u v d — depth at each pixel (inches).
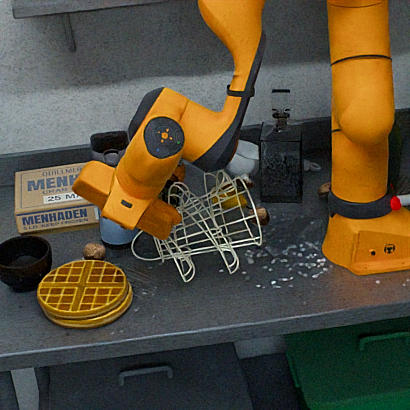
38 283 68.62
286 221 75.64
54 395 82.43
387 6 60.20
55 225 75.50
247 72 57.96
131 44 79.51
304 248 71.92
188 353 86.71
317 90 84.33
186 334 63.65
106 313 64.38
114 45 79.33
